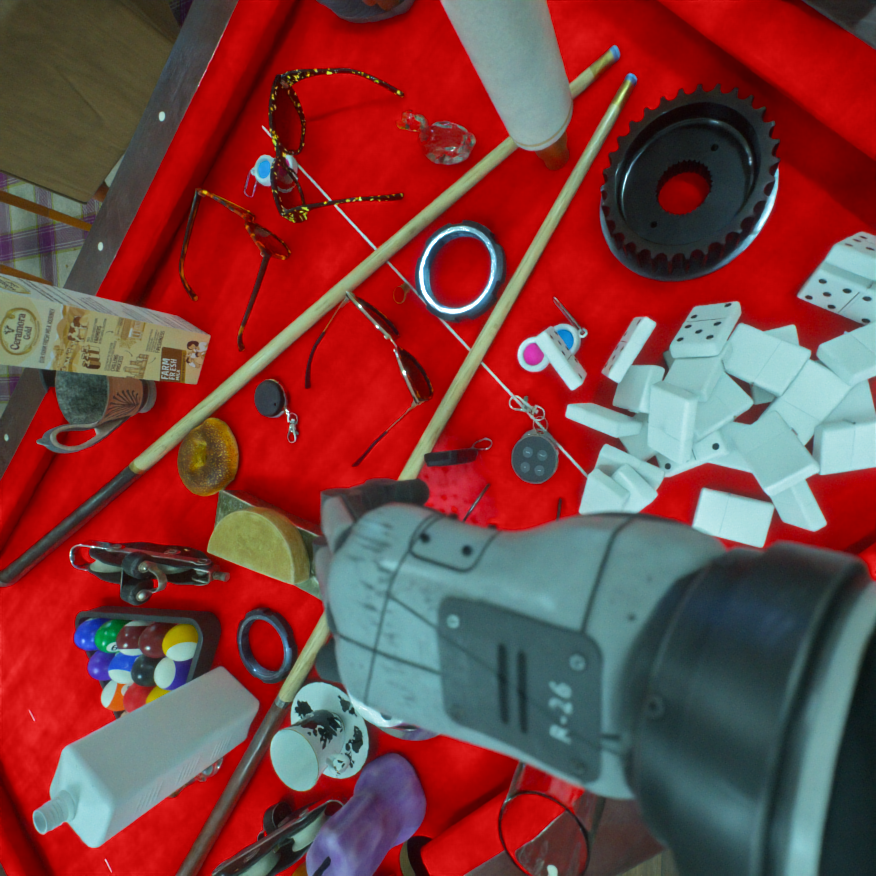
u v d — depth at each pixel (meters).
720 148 0.366
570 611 0.093
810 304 0.367
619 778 0.093
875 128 0.316
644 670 0.080
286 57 0.540
